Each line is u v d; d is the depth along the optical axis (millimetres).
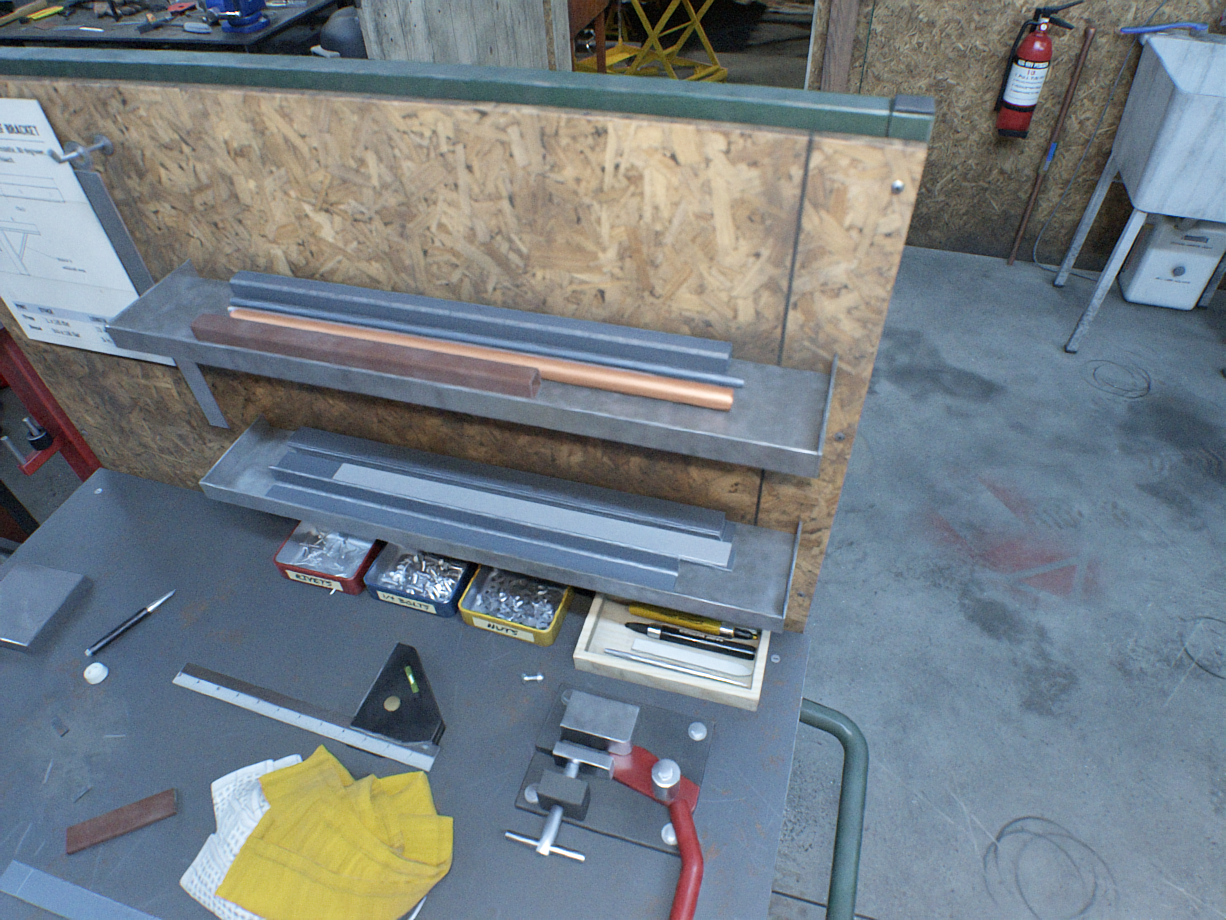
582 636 793
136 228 677
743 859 660
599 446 702
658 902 638
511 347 598
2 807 703
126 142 609
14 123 623
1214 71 2186
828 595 1868
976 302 2714
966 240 2908
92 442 984
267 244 645
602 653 801
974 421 2283
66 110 603
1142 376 2408
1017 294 2743
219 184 613
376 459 770
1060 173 2636
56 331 820
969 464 2160
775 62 4497
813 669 1730
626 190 515
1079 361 2468
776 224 500
